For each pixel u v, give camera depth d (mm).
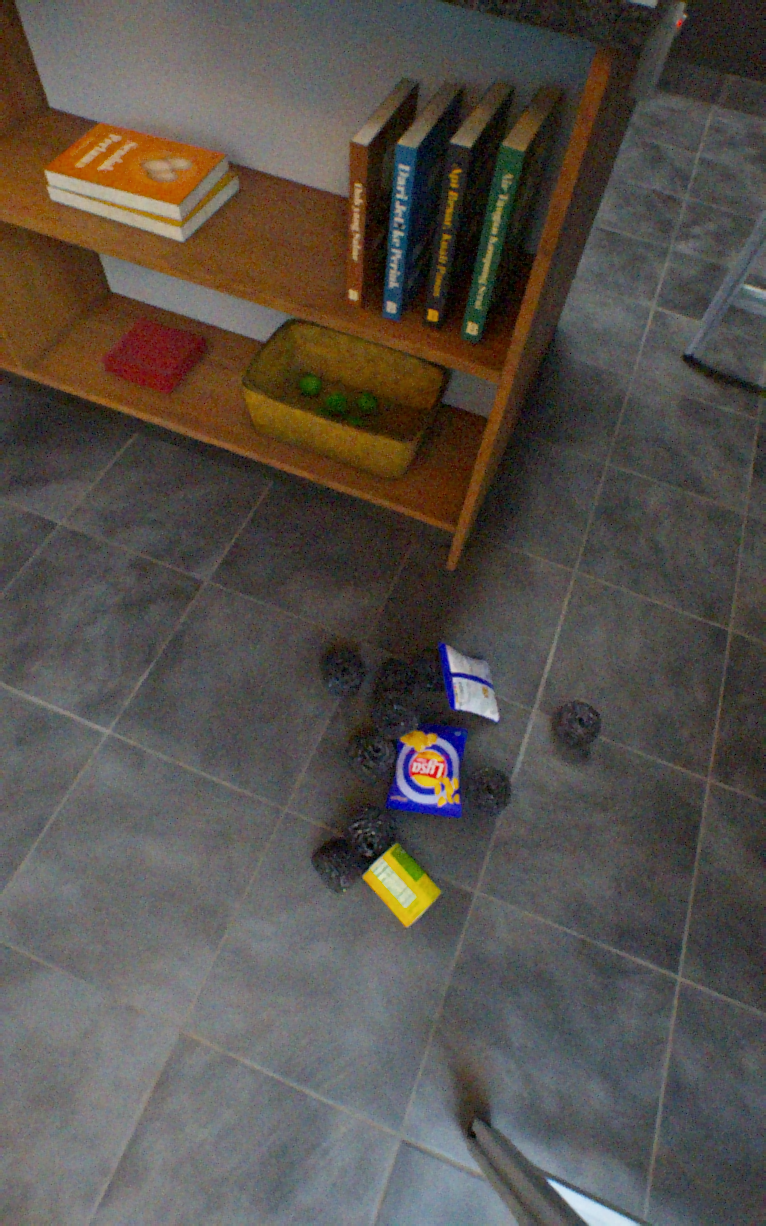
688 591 1330
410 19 827
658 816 1093
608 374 1647
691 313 1810
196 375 1324
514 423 1439
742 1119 891
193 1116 843
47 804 1020
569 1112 879
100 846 997
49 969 911
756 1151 874
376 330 891
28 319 1249
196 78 988
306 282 932
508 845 1050
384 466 1190
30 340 1273
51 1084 847
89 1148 818
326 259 963
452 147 699
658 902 1024
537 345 1124
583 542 1370
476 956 965
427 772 1053
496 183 711
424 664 1118
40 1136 820
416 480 1232
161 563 1258
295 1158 831
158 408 1270
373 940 965
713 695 1216
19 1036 869
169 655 1164
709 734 1176
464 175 719
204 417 1268
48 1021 880
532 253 1017
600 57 555
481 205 849
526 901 1009
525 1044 914
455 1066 894
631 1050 921
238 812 1040
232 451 1254
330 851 963
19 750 1058
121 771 1056
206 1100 852
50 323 1305
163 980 916
